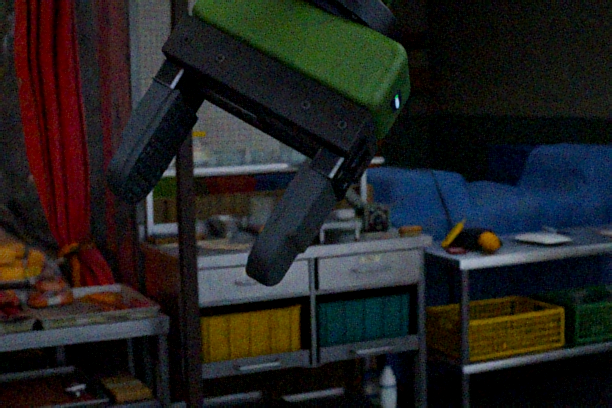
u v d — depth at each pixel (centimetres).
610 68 819.9
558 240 458.7
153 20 530.8
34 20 470.5
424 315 420.1
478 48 983.7
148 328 373.8
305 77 45.7
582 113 855.0
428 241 416.1
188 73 49.0
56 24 462.7
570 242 465.2
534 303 479.0
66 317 361.2
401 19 1045.2
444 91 1042.6
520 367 522.8
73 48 466.9
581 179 538.8
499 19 949.9
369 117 45.1
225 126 551.5
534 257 442.3
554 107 887.6
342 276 402.2
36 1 471.3
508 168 807.9
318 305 404.0
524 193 523.4
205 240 420.3
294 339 400.7
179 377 389.2
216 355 389.1
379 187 506.6
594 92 839.5
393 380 431.5
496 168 820.8
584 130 853.5
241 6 46.7
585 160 540.2
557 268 523.5
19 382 401.1
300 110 45.4
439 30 1042.7
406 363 492.6
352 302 410.1
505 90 949.8
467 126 1009.1
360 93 45.2
